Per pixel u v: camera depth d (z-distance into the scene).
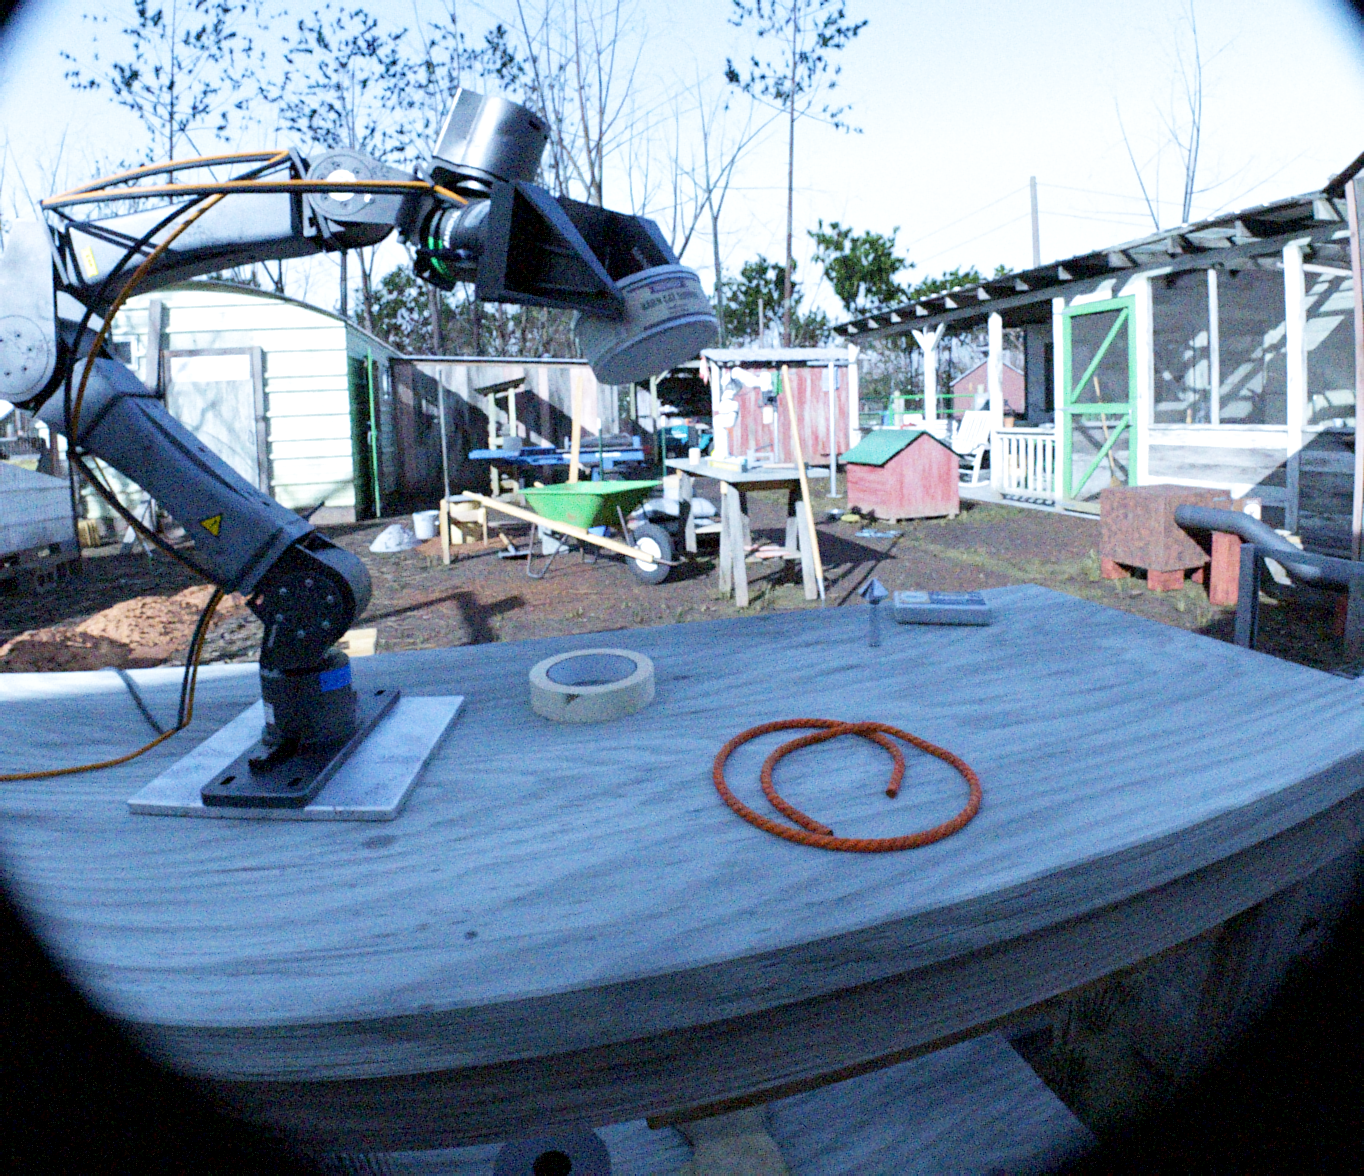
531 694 0.597
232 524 0.457
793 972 0.313
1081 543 5.337
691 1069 0.336
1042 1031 0.842
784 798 0.441
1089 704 0.552
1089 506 6.570
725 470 4.139
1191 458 5.463
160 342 7.364
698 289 0.417
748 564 5.056
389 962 0.298
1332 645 2.742
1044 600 0.866
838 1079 0.406
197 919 0.316
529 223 0.407
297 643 0.466
